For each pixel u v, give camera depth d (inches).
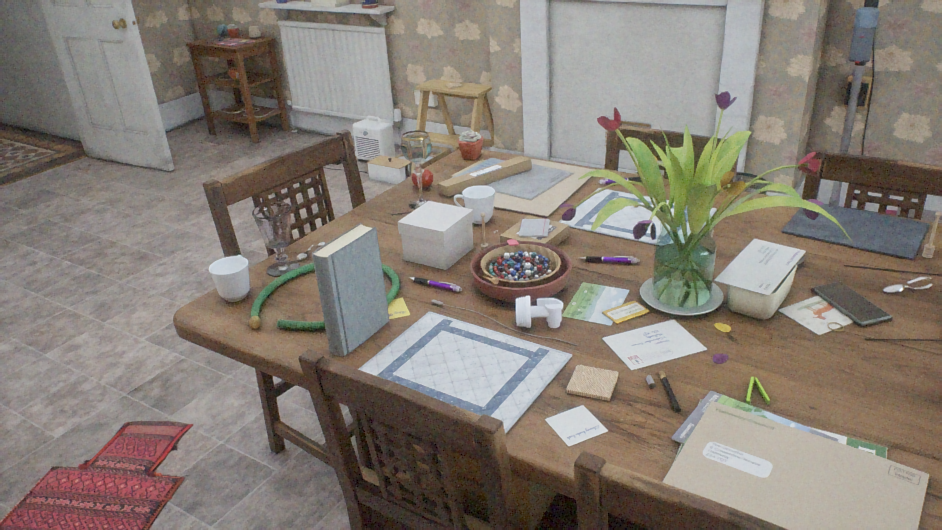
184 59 213.82
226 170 181.82
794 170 129.76
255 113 203.10
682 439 46.83
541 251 66.72
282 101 203.32
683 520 37.38
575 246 71.62
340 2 175.87
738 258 62.17
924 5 117.40
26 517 84.04
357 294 57.15
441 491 49.70
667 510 37.64
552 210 78.59
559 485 45.77
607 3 134.43
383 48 176.48
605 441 47.58
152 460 91.40
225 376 106.45
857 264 65.49
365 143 177.70
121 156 189.28
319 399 51.09
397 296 65.21
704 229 58.94
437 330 59.72
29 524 83.08
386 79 179.99
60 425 98.86
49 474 90.37
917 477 43.03
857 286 62.27
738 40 123.52
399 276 68.35
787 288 60.26
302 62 192.91
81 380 107.64
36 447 95.22
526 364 55.00
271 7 185.94
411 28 172.73
